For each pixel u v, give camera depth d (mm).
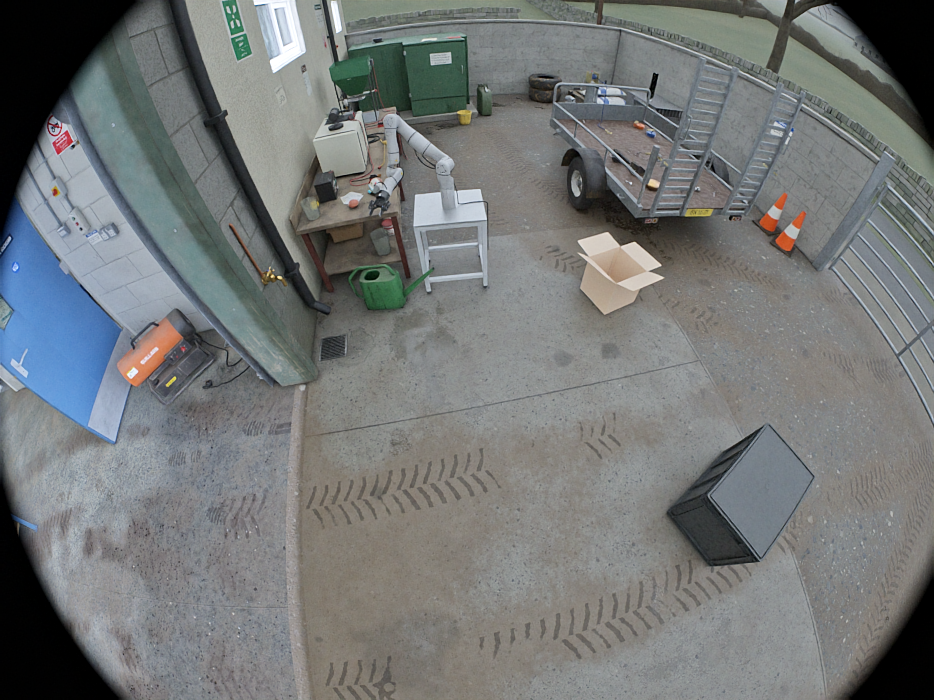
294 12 2084
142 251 1645
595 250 2308
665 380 2079
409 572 1488
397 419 1952
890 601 1041
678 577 1427
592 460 1800
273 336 1688
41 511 1345
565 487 1721
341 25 3923
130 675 913
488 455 1828
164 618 1201
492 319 2374
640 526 1588
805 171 2602
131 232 1512
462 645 1300
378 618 1359
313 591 1411
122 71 517
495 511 1659
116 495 1568
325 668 1201
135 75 579
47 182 947
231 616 1287
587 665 1228
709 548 1401
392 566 1502
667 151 3114
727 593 1348
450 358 2191
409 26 4261
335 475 1758
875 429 1770
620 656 1239
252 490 1687
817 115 2169
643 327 2327
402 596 1423
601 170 2689
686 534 1536
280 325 1705
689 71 3682
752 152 1983
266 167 1752
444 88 4313
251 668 1147
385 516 1641
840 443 1747
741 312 2422
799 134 2498
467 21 4359
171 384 1967
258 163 1647
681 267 2710
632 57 4731
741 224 3176
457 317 2387
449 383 2086
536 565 1506
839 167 2176
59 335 1364
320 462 1797
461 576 1481
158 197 919
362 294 2535
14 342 945
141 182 845
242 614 1302
